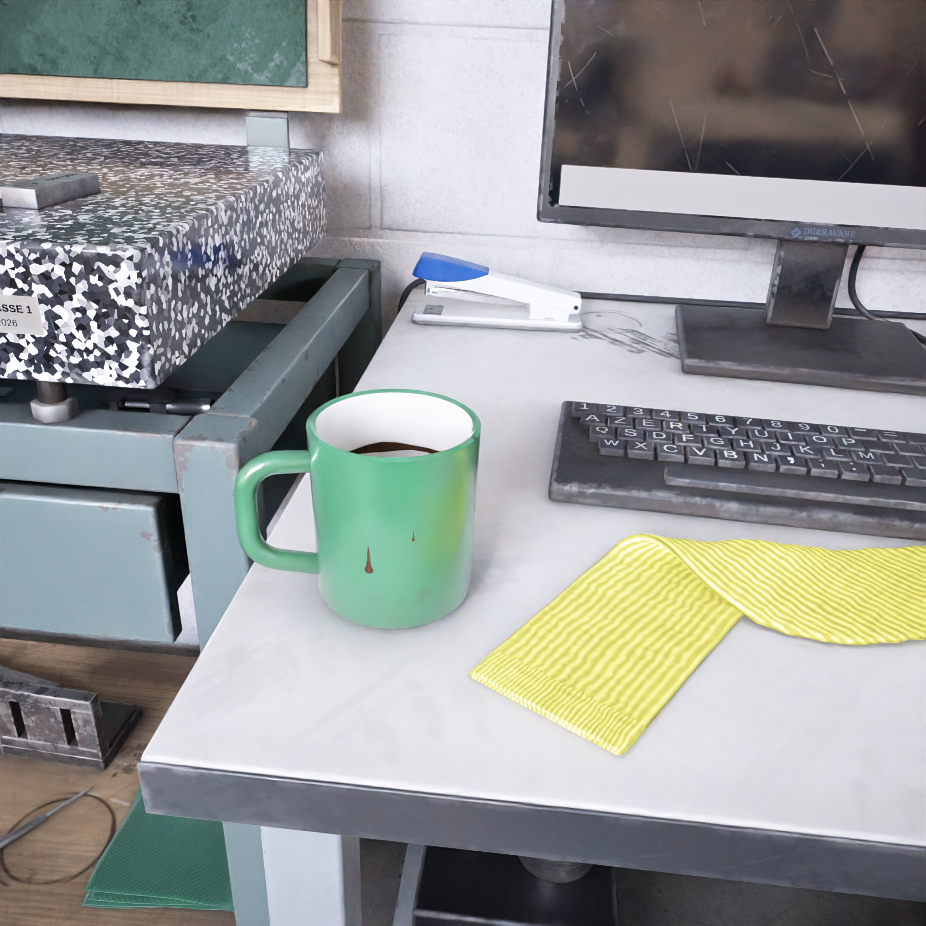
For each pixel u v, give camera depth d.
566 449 0.577
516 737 0.364
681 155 0.746
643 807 0.334
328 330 0.722
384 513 0.389
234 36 0.784
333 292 0.788
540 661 0.402
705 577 0.452
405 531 0.395
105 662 1.145
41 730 0.970
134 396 0.893
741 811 0.334
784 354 0.758
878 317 0.875
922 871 0.327
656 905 1.134
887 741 0.369
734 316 0.852
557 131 0.755
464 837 0.345
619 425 0.601
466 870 0.756
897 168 0.721
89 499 0.536
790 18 0.687
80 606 0.571
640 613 0.437
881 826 0.330
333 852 0.420
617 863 0.343
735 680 0.401
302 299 0.890
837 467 0.561
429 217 0.939
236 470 0.517
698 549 0.469
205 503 0.529
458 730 0.367
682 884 1.163
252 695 0.381
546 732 0.367
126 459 0.527
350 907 0.458
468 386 0.706
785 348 0.772
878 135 0.713
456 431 0.439
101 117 0.927
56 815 0.928
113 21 0.791
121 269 0.467
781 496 0.529
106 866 0.867
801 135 0.723
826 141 0.722
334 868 0.425
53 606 0.574
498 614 0.439
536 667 0.398
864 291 0.925
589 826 0.335
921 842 0.325
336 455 0.383
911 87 0.694
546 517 0.525
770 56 0.701
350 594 0.416
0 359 0.500
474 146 0.901
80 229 0.499
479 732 0.366
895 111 0.703
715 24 0.698
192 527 0.538
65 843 0.898
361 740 0.360
